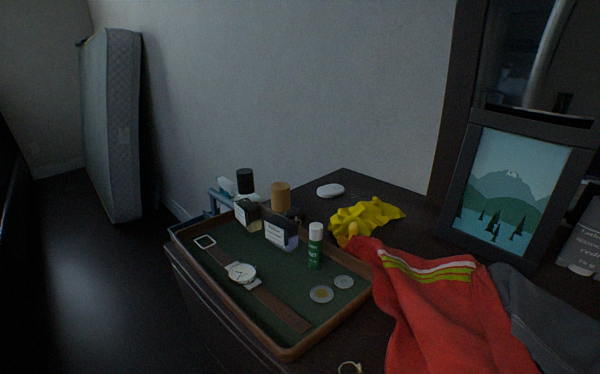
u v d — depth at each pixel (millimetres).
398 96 563
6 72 2183
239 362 358
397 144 604
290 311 302
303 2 638
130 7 1511
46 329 1047
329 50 641
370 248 385
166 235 1773
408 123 568
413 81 527
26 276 1137
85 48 2022
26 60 2245
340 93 664
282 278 354
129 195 1721
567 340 241
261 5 739
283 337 273
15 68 2213
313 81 709
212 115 1137
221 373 535
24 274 1126
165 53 1304
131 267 1471
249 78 888
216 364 526
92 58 1745
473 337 244
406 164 604
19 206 1537
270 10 723
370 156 666
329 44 634
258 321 292
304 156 828
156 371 927
